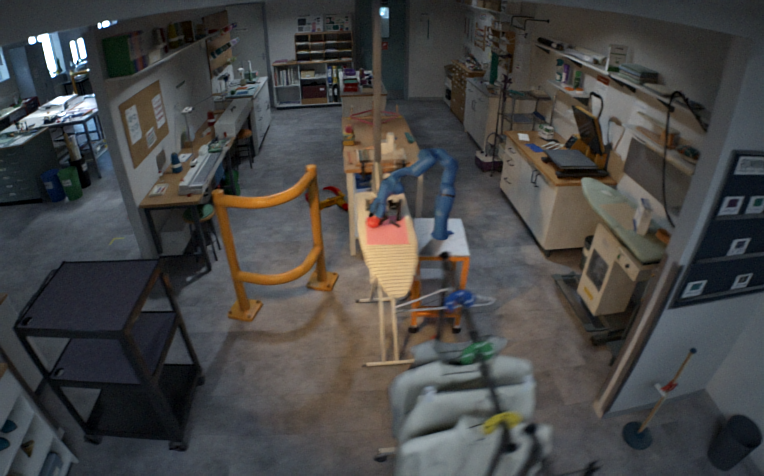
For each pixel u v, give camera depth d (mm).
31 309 1800
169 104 4079
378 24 2584
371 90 5526
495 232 4328
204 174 3675
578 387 2675
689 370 2295
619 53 3116
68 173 4874
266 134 6870
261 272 3797
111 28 2813
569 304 3386
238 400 2640
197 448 2319
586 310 3316
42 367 1818
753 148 1453
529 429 802
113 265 2128
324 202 4727
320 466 2265
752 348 2069
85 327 1723
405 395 1353
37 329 1683
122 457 2210
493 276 3727
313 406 2622
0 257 3953
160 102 3821
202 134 4798
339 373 2854
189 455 2274
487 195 5007
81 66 9114
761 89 1307
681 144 2677
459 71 6890
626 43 3157
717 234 1671
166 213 3993
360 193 3161
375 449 2363
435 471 1227
